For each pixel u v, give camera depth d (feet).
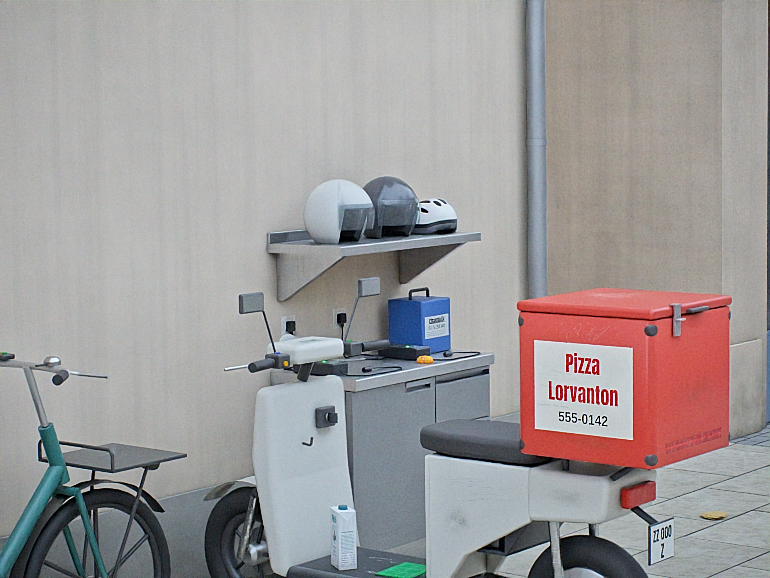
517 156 26.762
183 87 21.450
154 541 19.459
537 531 18.686
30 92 19.686
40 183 19.854
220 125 21.957
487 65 26.080
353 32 23.773
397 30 24.471
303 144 23.126
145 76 20.974
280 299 22.840
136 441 21.141
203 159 21.763
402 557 20.490
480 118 26.012
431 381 23.221
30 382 18.064
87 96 20.312
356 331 24.113
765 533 25.164
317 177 23.364
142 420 21.199
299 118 23.044
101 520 20.713
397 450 22.778
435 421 23.376
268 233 22.658
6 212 19.513
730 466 29.779
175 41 21.314
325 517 20.694
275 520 20.172
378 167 24.301
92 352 20.552
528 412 17.797
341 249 21.955
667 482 28.631
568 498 17.921
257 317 22.623
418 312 23.984
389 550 23.134
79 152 20.262
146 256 21.122
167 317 21.429
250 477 21.411
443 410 23.474
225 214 22.097
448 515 18.854
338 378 20.999
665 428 17.118
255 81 22.391
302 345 20.176
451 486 18.797
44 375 20.028
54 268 20.064
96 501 18.746
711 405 17.777
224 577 21.486
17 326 19.703
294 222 23.066
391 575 19.653
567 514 17.945
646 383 16.943
